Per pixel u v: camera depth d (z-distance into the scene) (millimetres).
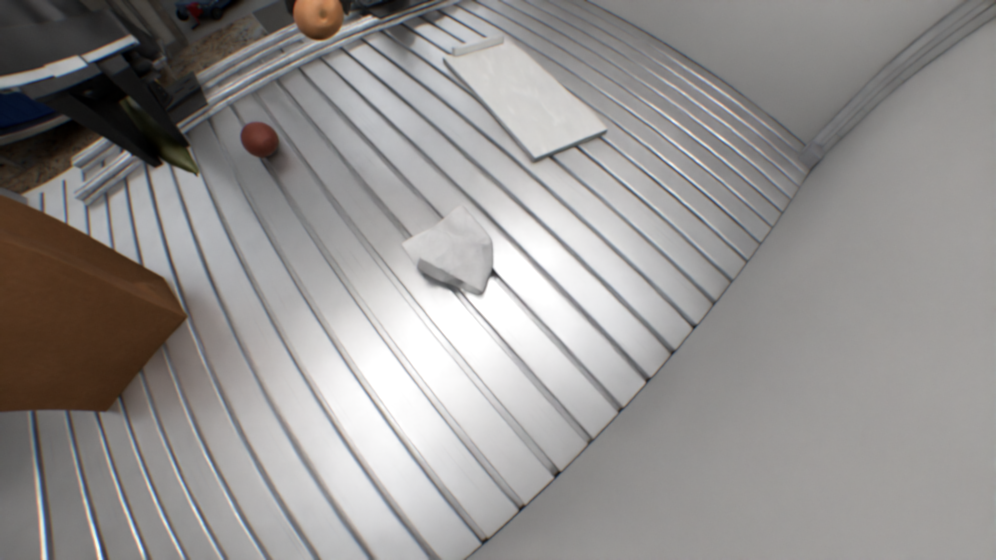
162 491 296
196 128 525
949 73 245
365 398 358
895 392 86
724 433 170
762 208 491
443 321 397
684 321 408
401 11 630
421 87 566
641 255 444
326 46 603
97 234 429
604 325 402
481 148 509
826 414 113
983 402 62
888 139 258
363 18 621
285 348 377
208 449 330
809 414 122
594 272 435
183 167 260
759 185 511
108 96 195
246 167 484
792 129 576
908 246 131
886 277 135
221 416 339
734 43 559
